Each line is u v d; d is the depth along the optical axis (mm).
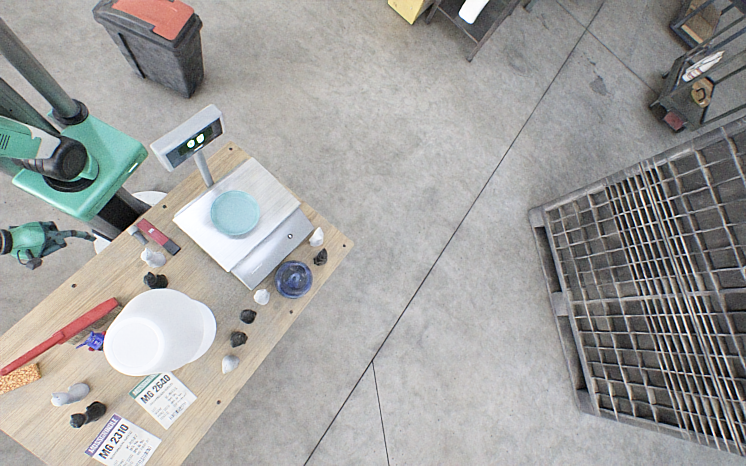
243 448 1707
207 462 1650
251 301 1123
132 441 937
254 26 2380
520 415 2179
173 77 1960
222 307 1093
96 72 1988
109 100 1967
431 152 2531
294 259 1200
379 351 2030
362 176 2310
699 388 1651
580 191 2200
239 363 1065
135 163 1093
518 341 2318
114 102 1972
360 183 2292
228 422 1718
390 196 2331
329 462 1800
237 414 1738
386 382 1994
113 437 928
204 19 2282
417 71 2702
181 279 1080
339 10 2639
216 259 1029
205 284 1096
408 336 2106
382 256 2197
